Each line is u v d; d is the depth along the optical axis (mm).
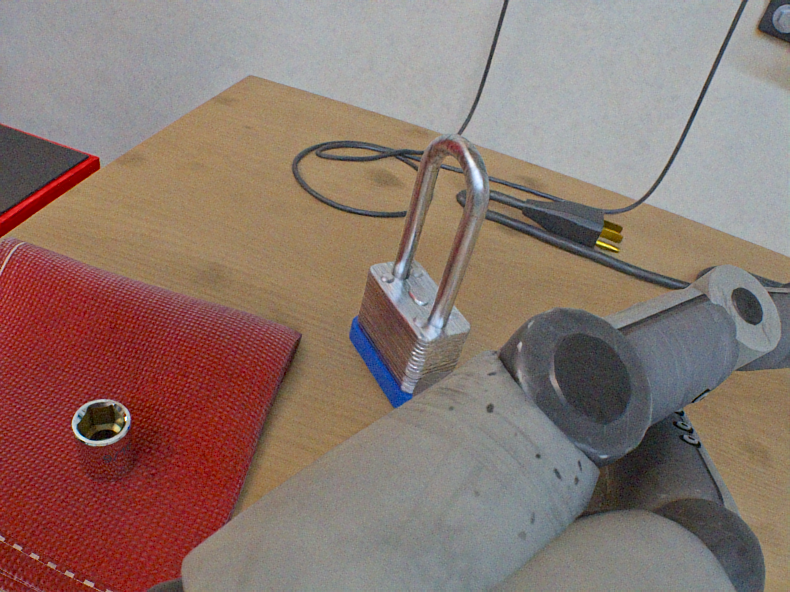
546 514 59
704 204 481
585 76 451
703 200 479
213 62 528
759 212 470
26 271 253
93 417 204
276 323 282
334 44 490
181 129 419
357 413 261
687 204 485
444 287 234
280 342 266
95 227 317
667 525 63
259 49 510
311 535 52
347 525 53
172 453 217
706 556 61
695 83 430
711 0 395
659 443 90
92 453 192
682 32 413
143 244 315
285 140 437
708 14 400
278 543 52
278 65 514
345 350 288
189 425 225
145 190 353
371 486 57
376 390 273
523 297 351
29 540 179
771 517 261
